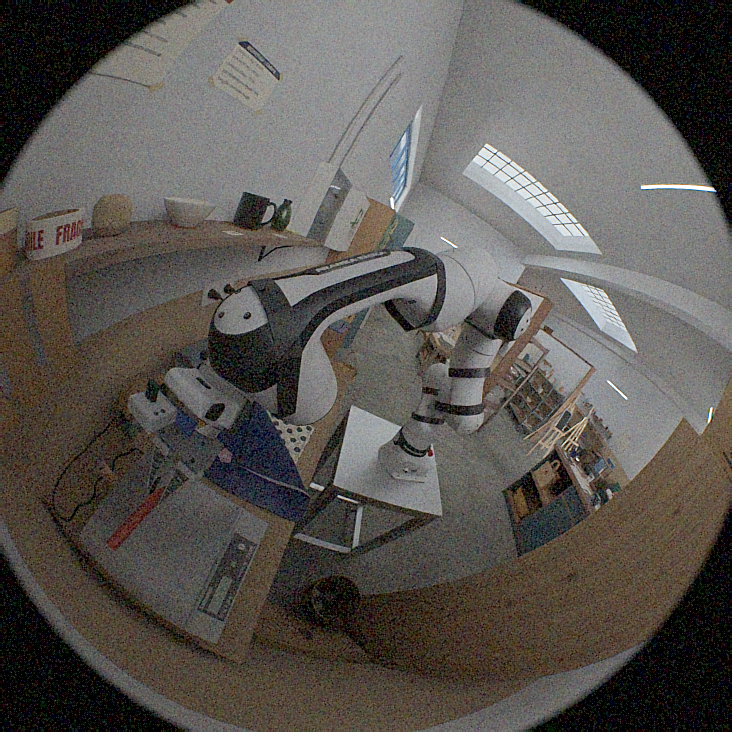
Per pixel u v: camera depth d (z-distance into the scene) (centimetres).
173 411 15.7
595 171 86.6
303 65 23.6
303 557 99.3
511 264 553.9
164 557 22.1
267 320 15.1
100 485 25.0
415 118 147.4
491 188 326.6
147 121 10.9
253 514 44.1
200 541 29.0
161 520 27.3
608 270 213.1
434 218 545.3
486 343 46.5
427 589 53.1
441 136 231.0
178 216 27.8
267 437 61.9
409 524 75.7
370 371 304.0
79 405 25.6
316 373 21.0
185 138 21.5
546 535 125.9
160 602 14.4
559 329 798.0
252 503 45.8
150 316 43.6
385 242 189.8
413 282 21.5
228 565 29.1
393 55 36.1
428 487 75.3
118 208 14.3
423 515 67.0
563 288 513.2
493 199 354.1
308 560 98.9
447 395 59.0
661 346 177.9
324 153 72.8
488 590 35.0
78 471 22.1
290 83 28.0
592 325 534.0
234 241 39.1
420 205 534.5
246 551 33.8
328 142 68.4
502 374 251.7
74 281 17.1
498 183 316.1
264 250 83.9
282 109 35.7
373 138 99.8
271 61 17.0
